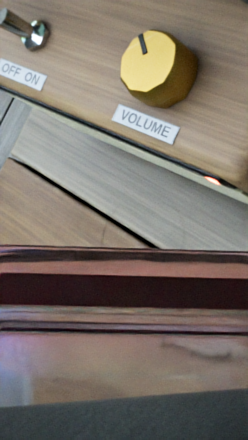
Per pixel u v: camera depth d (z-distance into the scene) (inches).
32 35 16.67
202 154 13.88
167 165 17.17
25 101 18.51
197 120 14.07
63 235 21.90
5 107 73.37
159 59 13.93
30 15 17.19
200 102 14.12
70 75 16.11
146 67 14.06
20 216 23.00
